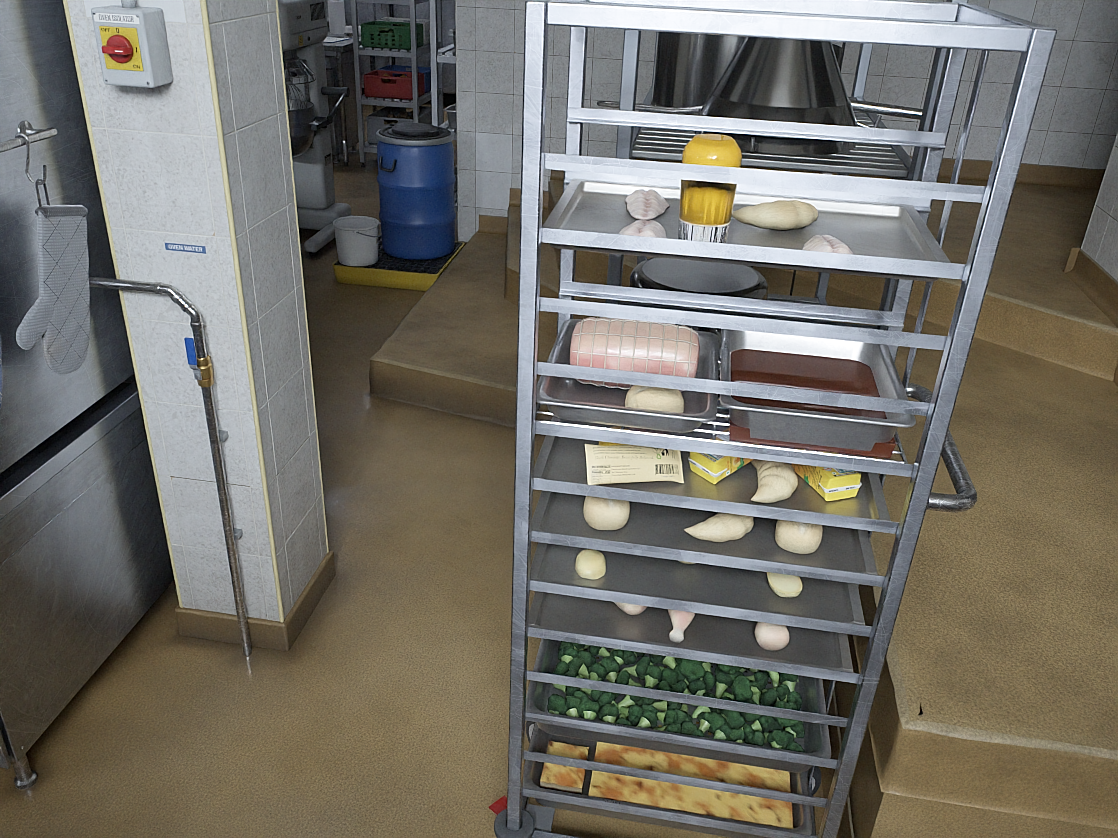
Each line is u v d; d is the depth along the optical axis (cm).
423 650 242.6
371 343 414.5
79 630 209.8
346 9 907.0
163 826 193.4
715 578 155.1
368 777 206.3
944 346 119.0
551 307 125.5
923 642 180.6
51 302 175.6
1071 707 166.7
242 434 211.8
